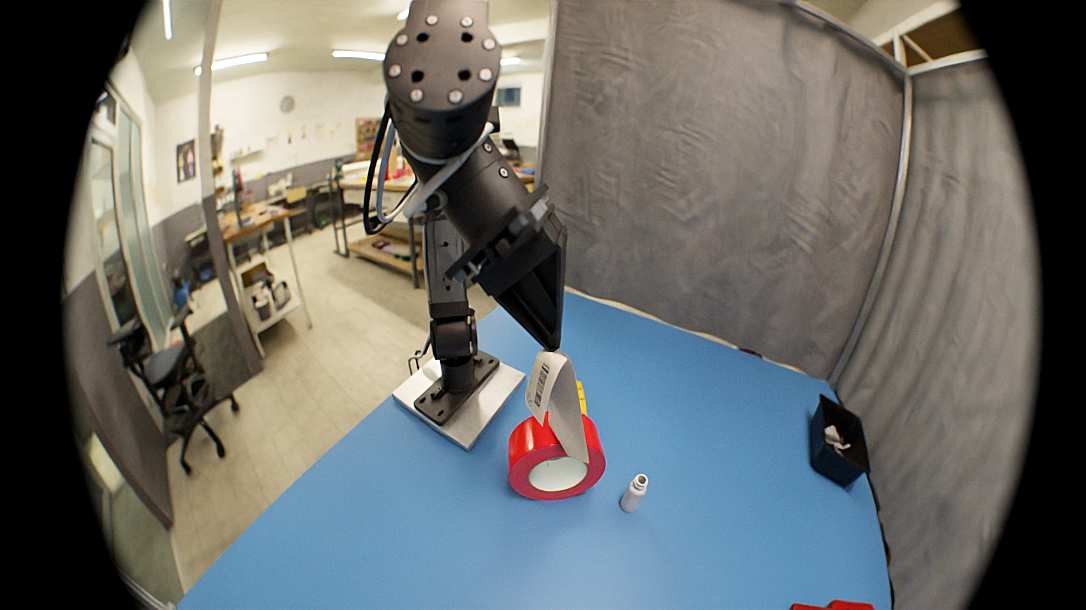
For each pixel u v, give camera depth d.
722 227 0.658
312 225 4.239
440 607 0.227
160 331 0.897
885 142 0.308
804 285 0.584
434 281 0.413
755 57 0.439
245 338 1.194
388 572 0.244
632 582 0.274
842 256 0.502
